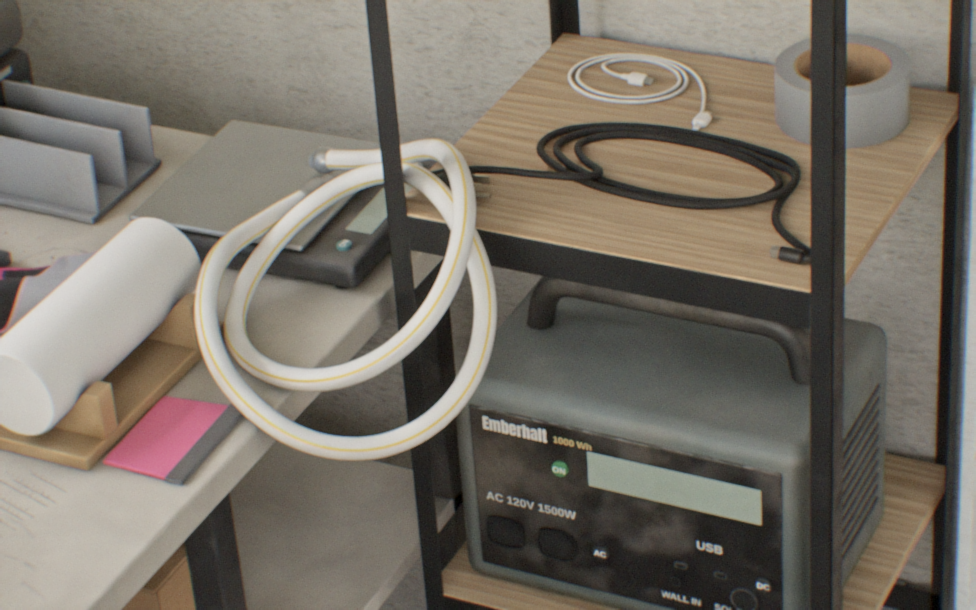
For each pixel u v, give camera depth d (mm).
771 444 1993
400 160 1973
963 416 2168
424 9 2335
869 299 2282
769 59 2200
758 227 1948
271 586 2258
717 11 2198
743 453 2000
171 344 2006
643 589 2117
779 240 1930
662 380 2074
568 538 2125
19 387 1869
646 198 1987
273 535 2321
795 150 2046
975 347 2126
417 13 2341
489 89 2349
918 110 2090
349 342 2034
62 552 1806
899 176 2000
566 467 2083
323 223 2106
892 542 2221
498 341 2139
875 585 2173
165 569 2110
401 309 2052
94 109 2265
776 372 2073
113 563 1792
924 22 2115
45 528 1832
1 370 1868
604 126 2092
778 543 2026
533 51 2305
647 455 2040
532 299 2140
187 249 2002
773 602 2061
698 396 2052
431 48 2355
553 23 2230
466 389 1933
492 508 2146
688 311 2070
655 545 2086
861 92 2021
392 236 2016
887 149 2038
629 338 2130
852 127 2032
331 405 2649
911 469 2310
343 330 2030
